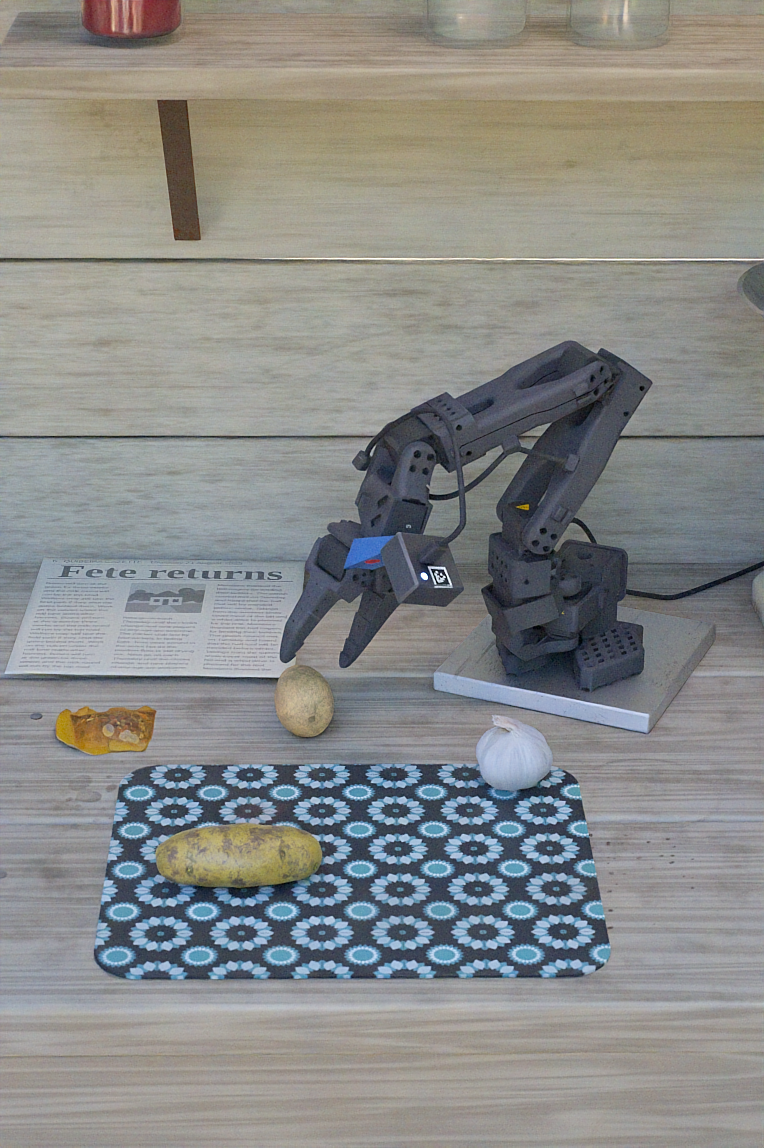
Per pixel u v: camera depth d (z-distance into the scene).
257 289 1.872
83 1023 1.399
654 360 1.903
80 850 1.553
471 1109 1.437
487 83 1.625
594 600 1.741
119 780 1.636
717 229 1.858
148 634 1.824
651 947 1.457
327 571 1.655
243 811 1.595
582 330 1.892
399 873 1.526
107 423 1.915
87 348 1.889
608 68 1.625
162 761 1.660
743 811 1.605
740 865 1.543
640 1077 1.430
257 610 1.864
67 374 1.898
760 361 1.905
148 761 1.660
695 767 1.659
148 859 1.539
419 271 1.869
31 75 1.616
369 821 1.584
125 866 1.531
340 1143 1.445
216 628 1.834
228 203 1.841
